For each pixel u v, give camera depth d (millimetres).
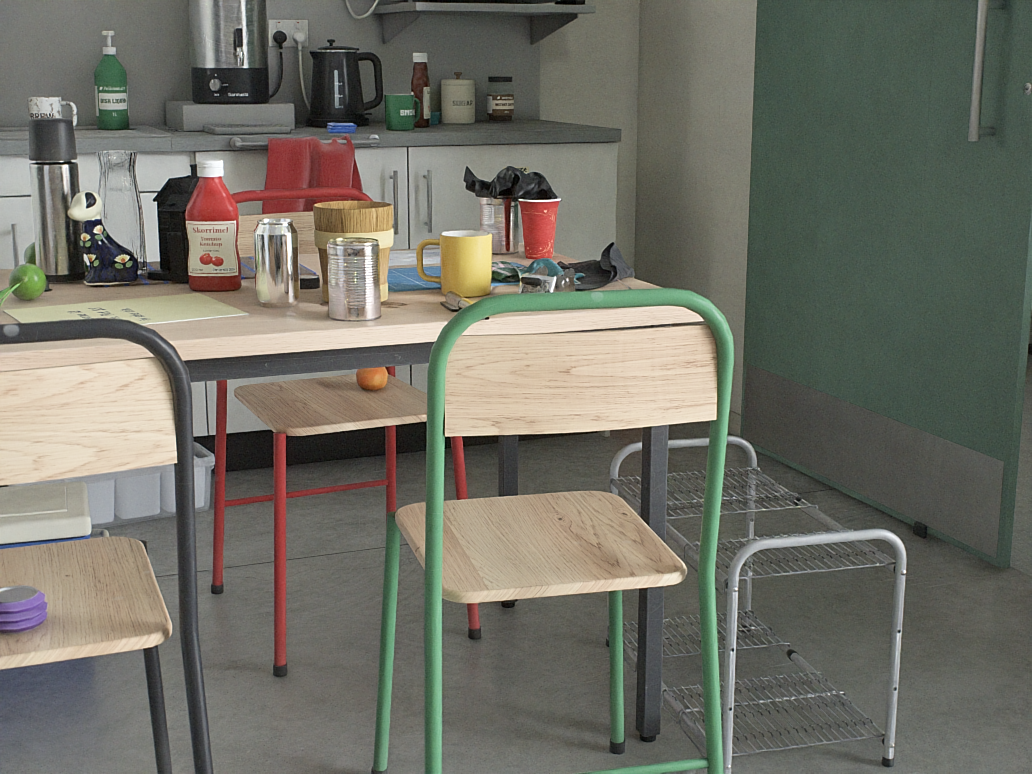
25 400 1490
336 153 3635
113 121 3887
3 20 3897
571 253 4057
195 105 3794
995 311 3088
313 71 4047
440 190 3871
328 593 3015
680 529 3425
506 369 1684
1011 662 2686
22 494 2753
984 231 3100
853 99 3499
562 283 2184
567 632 2817
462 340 1670
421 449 4082
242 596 2997
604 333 1696
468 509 2112
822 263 3679
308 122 4063
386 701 2199
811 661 2687
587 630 2827
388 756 2321
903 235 3361
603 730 2412
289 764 2294
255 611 2917
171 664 2664
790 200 3793
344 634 2804
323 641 2770
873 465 3544
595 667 2658
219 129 3663
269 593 3014
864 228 3500
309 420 2615
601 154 4029
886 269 3432
